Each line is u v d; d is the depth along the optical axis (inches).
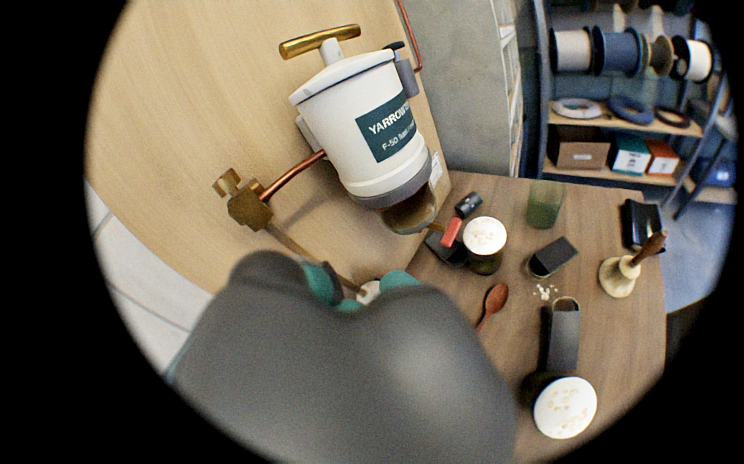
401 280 4.41
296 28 6.16
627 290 5.86
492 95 16.35
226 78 4.40
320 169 8.26
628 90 28.43
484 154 21.52
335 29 4.84
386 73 4.88
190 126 3.62
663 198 26.74
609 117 28.79
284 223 6.88
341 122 4.71
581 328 6.28
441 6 12.96
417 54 10.74
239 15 4.06
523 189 17.31
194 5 2.50
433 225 9.17
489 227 10.48
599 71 26.22
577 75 36.31
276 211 6.58
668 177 22.67
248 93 5.22
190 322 4.51
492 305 10.16
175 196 3.26
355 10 8.41
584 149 37.16
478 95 17.16
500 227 10.52
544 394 3.02
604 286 7.19
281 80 6.21
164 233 2.77
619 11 19.08
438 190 18.58
